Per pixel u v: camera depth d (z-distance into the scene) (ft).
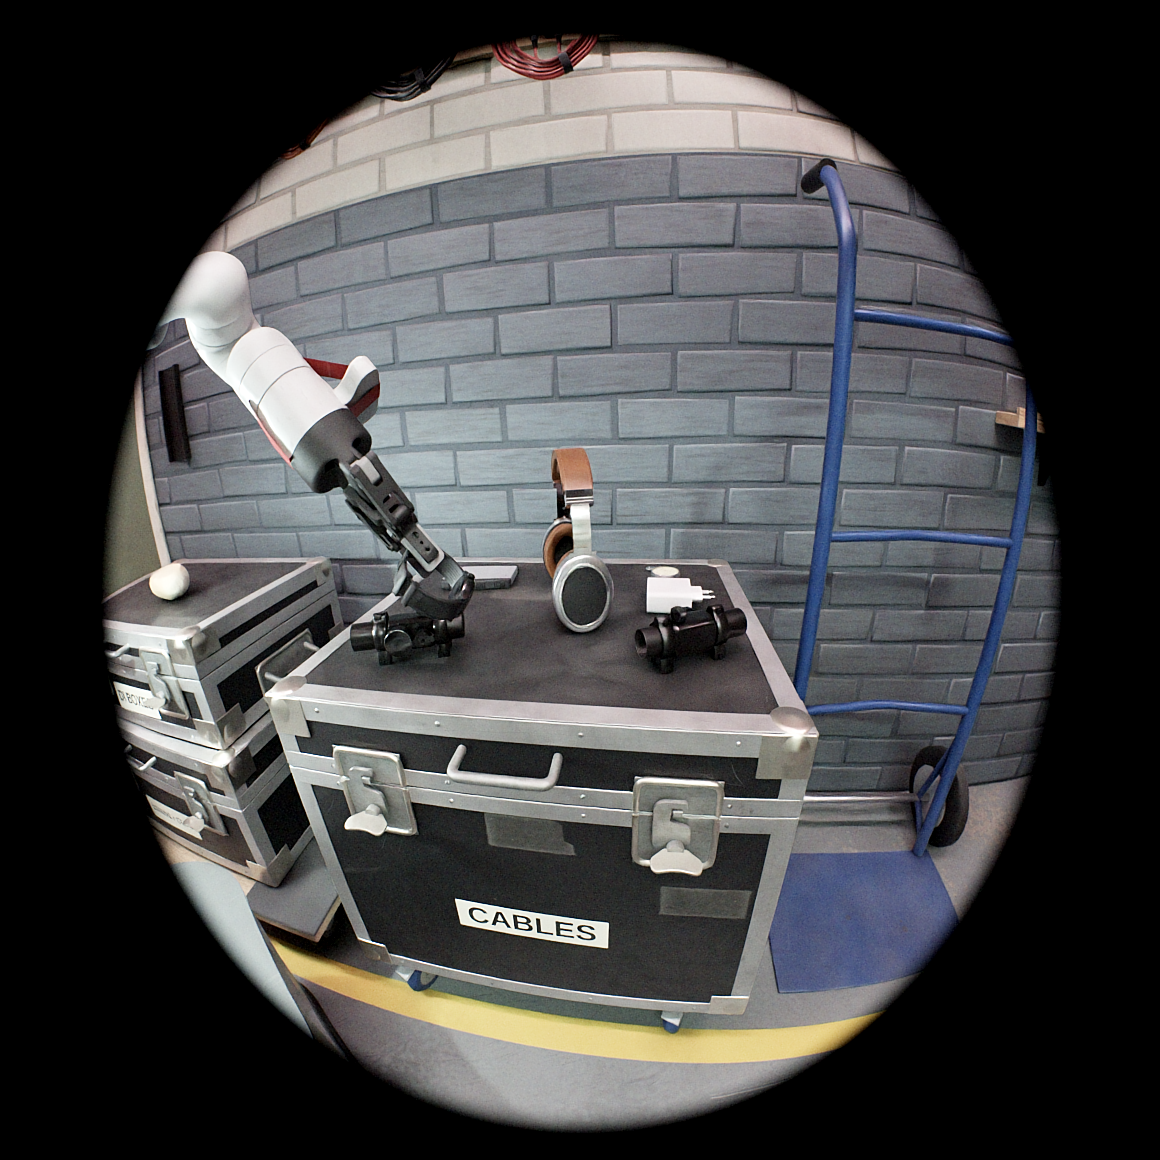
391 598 2.224
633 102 2.073
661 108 2.069
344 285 2.596
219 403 2.973
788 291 2.291
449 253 2.464
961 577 2.623
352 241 2.500
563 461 1.739
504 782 1.235
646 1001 1.722
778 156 2.065
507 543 3.007
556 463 1.998
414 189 2.369
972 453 2.384
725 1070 1.729
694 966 1.603
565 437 2.730
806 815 3.113
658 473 2.720
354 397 1.280
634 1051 1.864
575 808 1.393
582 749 1.319
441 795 1.463
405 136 2.261
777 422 2.521
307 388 1.181
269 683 2.244
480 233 2.408
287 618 2.398
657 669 1.540
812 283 2.249
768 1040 1.828
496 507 2.938
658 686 1.445
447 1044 1.887
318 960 2.217
